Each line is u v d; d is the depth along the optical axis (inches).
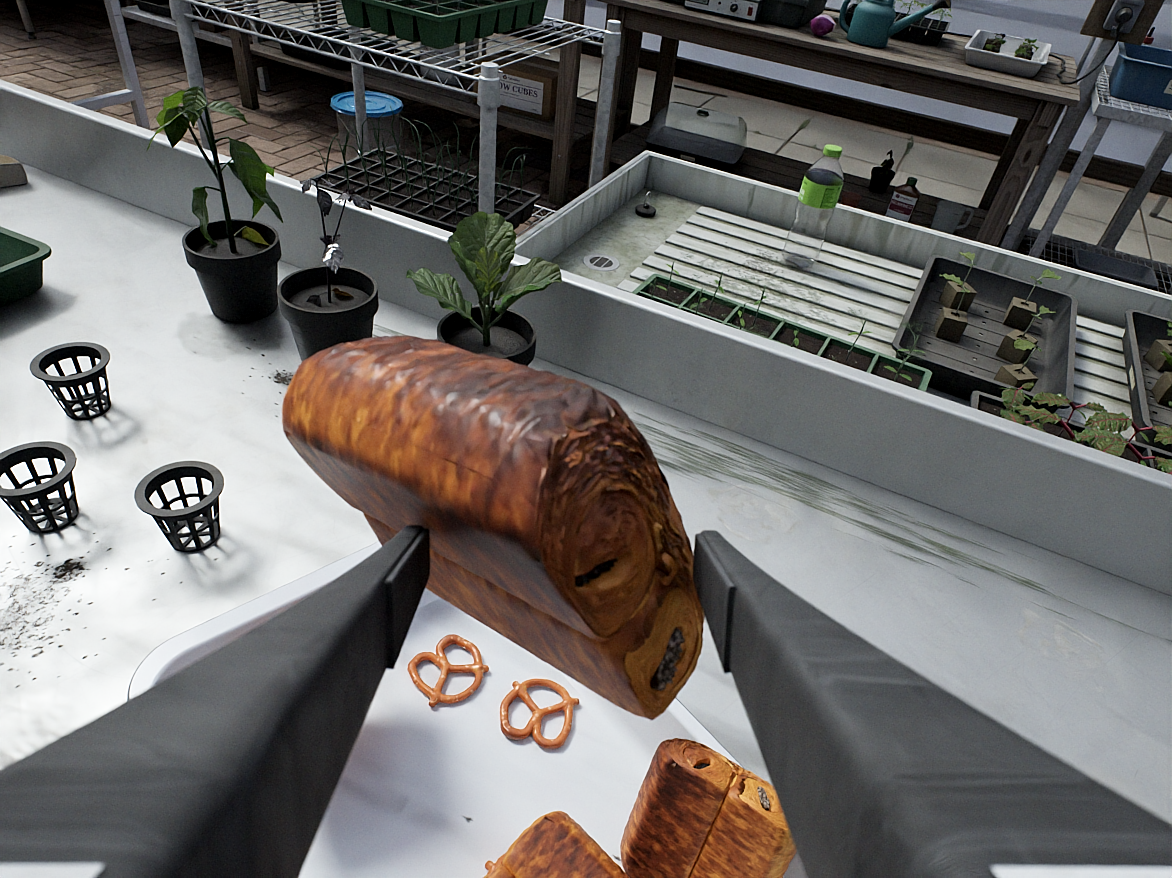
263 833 2.79
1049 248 122.98
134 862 2.15
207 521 23.20
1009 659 22.61
